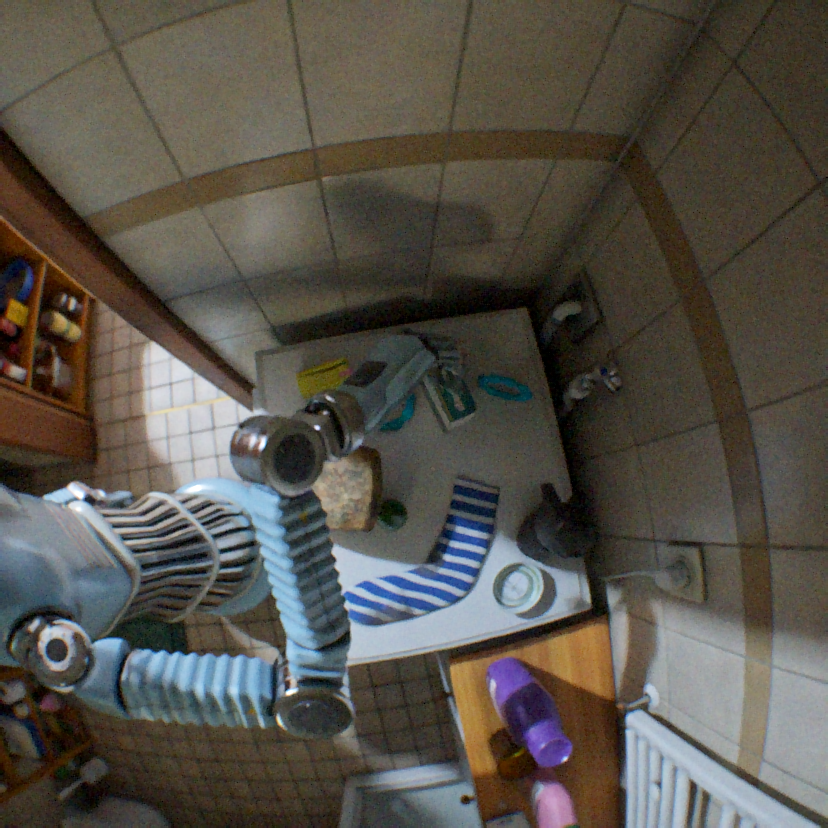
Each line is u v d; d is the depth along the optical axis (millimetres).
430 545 752
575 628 776
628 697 693
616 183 532
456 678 748
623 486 692
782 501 336
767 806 209
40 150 273
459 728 909
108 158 331
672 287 478
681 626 529
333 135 410
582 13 272
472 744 716
